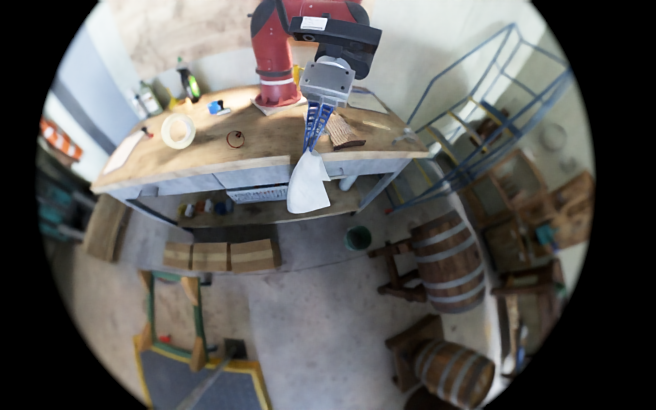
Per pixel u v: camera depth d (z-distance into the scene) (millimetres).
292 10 143
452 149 861
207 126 399
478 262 316
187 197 895
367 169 513
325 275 907
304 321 692
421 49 539
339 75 172
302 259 963
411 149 431
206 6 224
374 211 1255
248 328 602
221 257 637
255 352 495
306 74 178
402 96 895
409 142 457
